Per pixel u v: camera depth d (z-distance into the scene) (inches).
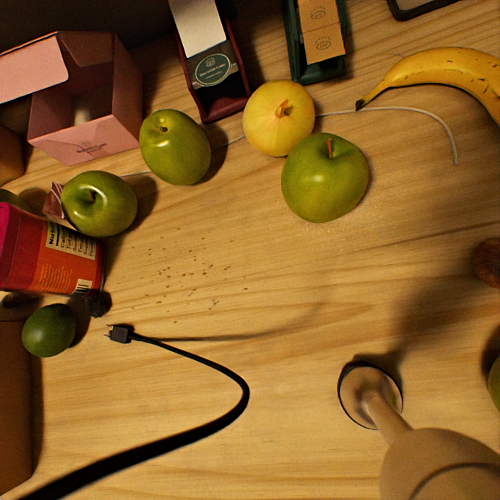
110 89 19.97
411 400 11.03
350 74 15.23
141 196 17.05
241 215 14.94
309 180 10.59
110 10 18.80
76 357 15.56
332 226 13.50
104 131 16.39
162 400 13.68
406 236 12.51
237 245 14.59
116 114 15.61
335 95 15.17
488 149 12.48
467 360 10.86
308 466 11.41
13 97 14.13
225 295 14.11
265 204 14.72
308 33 12.65
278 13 17.66
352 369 10.91
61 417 14.92
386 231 12.78
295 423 11.91
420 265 12.08
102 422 14.24
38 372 15.99
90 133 16.48
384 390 9.54
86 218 13.61
